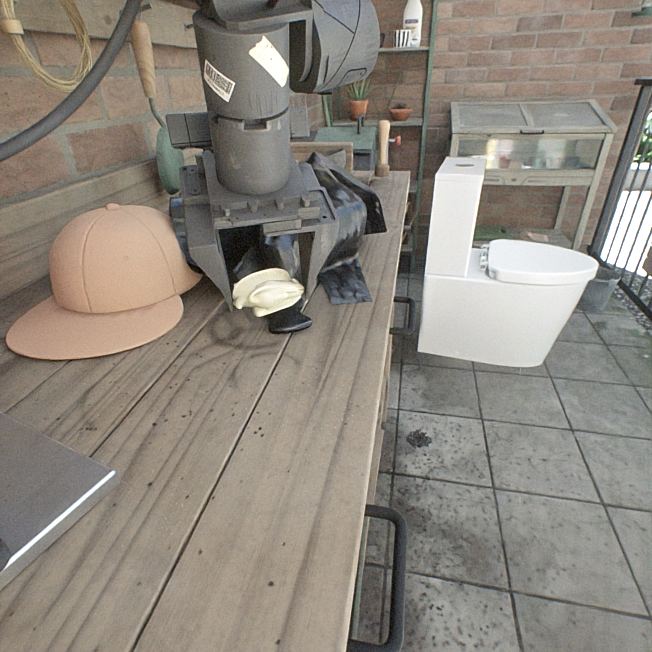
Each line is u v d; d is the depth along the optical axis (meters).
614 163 2.455
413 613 1.011
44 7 0.559
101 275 0.449
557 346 1.967
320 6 0.262
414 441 1.474
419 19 2.170
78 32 0.569
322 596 0.221
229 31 0.238
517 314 1.662
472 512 1.239
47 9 0.563
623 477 1.333
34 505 0.256
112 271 0.451
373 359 0.402
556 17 2.183
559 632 0.973
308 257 0.356
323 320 0.468
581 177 2.135
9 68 0.561
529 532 1.182
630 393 1.673
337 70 0.288
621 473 1.346
